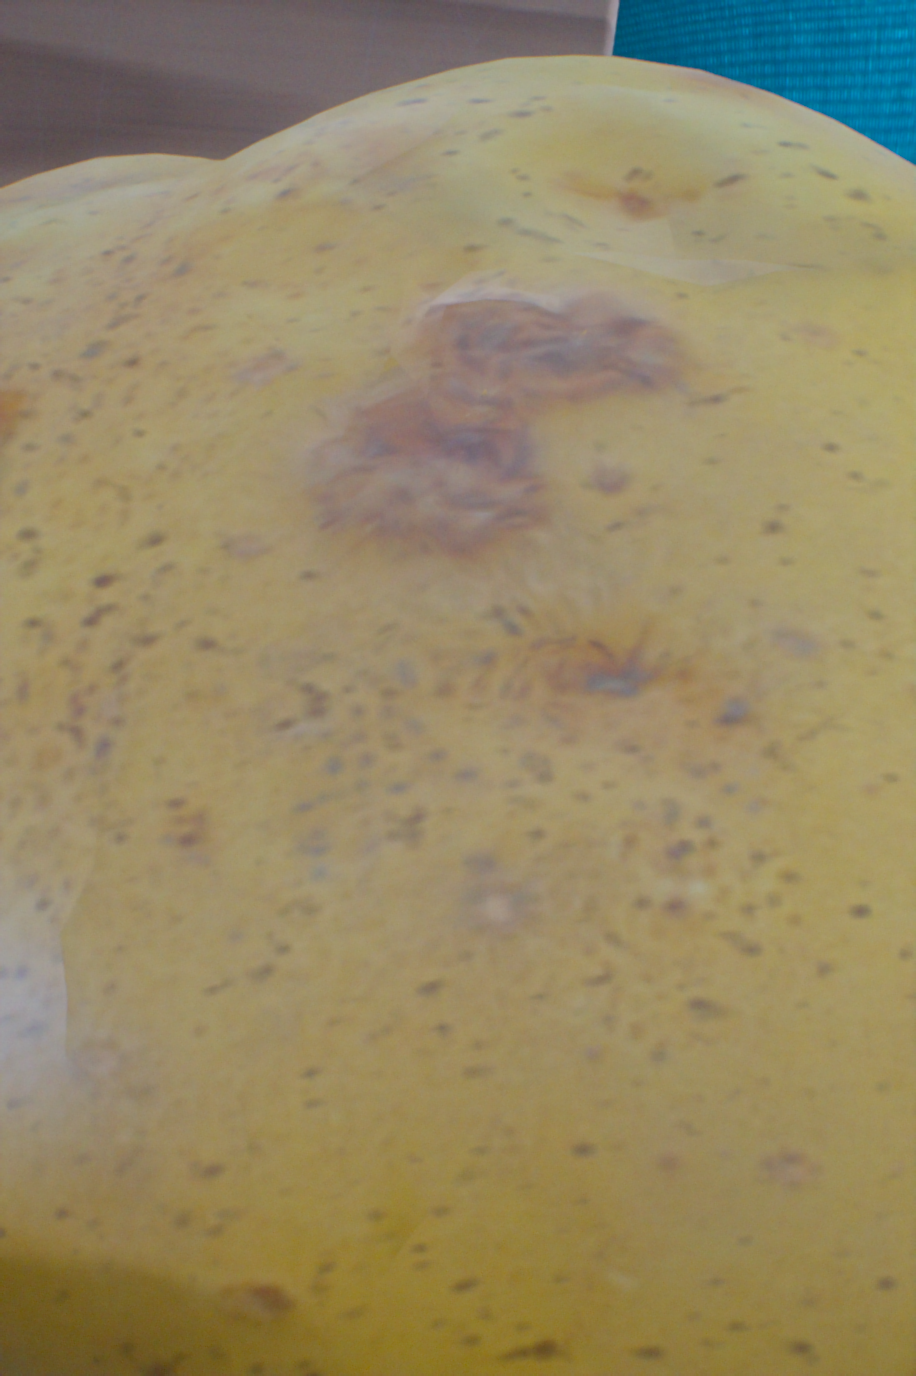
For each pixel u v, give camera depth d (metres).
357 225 0.114
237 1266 0.099
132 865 0.101
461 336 0.108
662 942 0.099
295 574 0.103
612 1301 0.097
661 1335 0.097
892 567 0.104
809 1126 0.098
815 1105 0.099
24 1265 0.102
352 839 0.100
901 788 0.102
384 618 0.102
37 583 0.106
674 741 0.101
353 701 0.101
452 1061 0.098
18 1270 0.102
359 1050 0.098
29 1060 0.102
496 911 0.099
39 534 0.107
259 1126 0.099
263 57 0.479
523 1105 0.097
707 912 0.099
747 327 0.109
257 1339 0.099
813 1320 0.098
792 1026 0.099
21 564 0.107
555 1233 0.097
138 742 0.103
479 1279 0.097
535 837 0.099
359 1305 0.098
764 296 0.110
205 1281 0.099
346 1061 0.098
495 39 0.477
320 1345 0.098
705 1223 0.098
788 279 0.111
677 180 0.117
